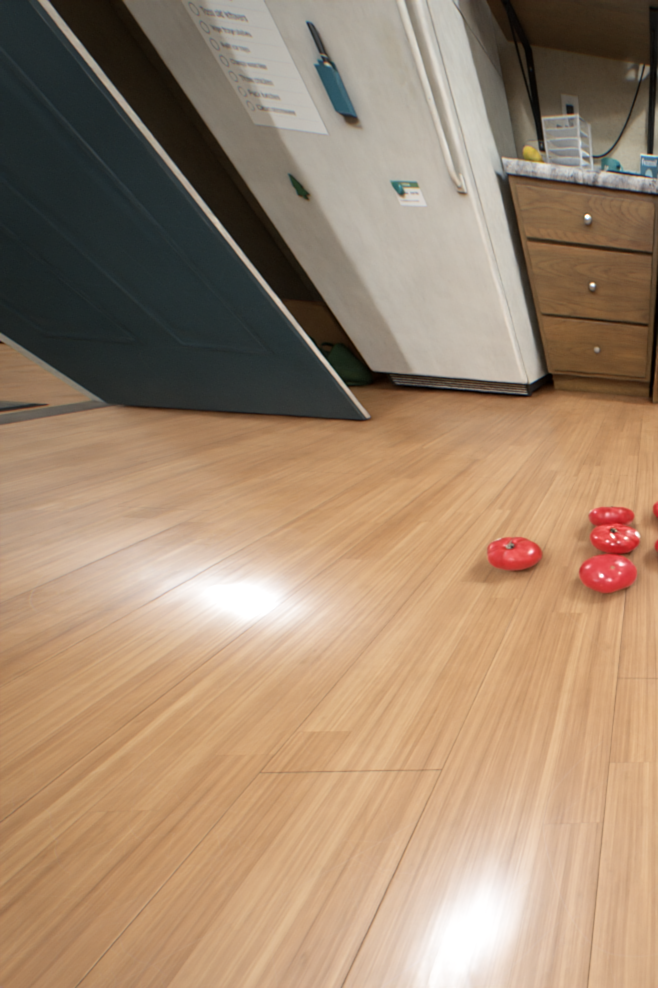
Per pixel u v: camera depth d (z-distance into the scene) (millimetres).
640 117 1193
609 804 315
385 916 247
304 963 227
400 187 957
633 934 251
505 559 522
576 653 449
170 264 755
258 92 819
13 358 1398
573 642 463
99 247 726
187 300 814
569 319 1468
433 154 908
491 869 272
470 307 1223
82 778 297
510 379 1463
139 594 466
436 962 232
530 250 1262
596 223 1199
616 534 597
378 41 762
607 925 253
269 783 306
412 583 529
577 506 780
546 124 1205
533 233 1221
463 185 953
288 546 576
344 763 324
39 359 947
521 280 1367
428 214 1010
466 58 901
